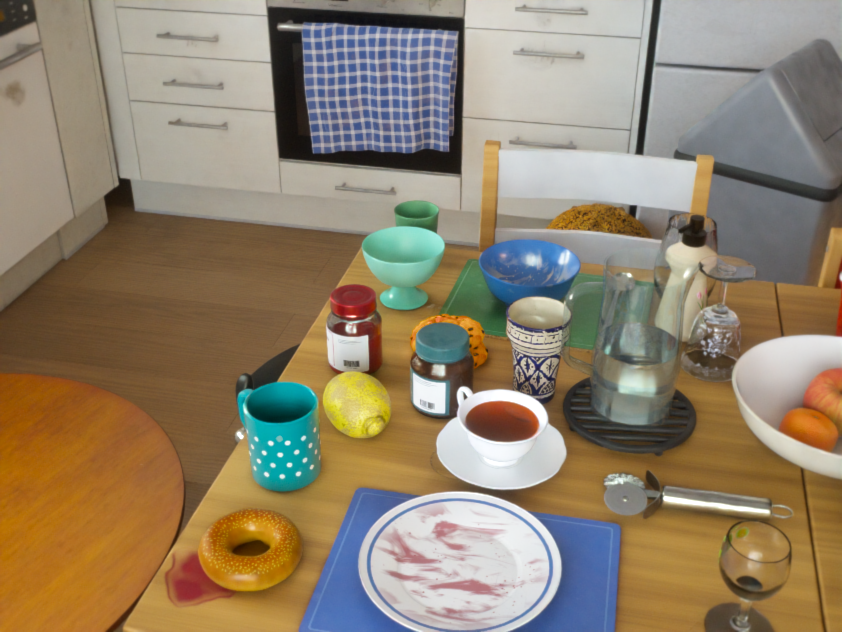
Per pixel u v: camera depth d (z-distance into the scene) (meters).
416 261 1.497
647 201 1.791
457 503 1.067
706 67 2.728
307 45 2.947
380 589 0.961
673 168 1.746
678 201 1.772
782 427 1.139
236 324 2.878
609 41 2.812
